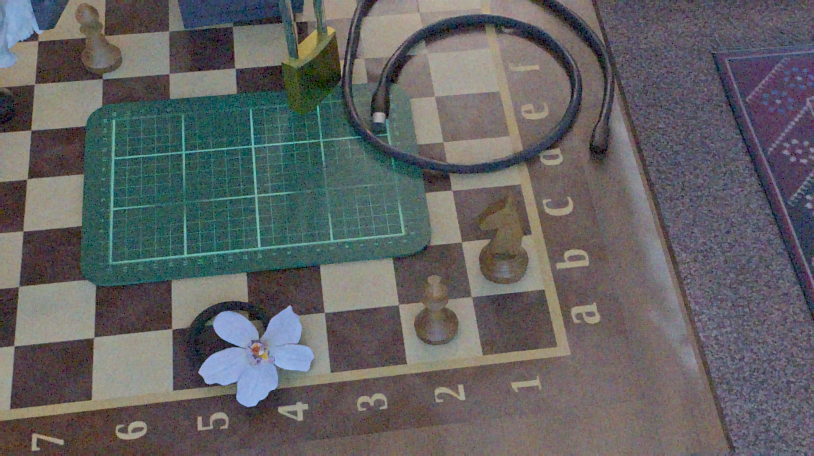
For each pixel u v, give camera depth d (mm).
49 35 884
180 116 840
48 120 836
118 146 821
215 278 766
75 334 736
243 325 726
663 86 1931
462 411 719
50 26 659
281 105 851
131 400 712
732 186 1816
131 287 758
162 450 694
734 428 1573
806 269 1724
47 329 737
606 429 717
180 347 735
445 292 714
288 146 829
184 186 804
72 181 805
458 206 810
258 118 843
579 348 749
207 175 810
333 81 857
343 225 792
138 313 747
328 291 764
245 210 795
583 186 826
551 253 791
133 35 888
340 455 698
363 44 895
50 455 688
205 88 861
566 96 875
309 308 756
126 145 822
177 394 716
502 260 763
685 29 2012
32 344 730
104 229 780
